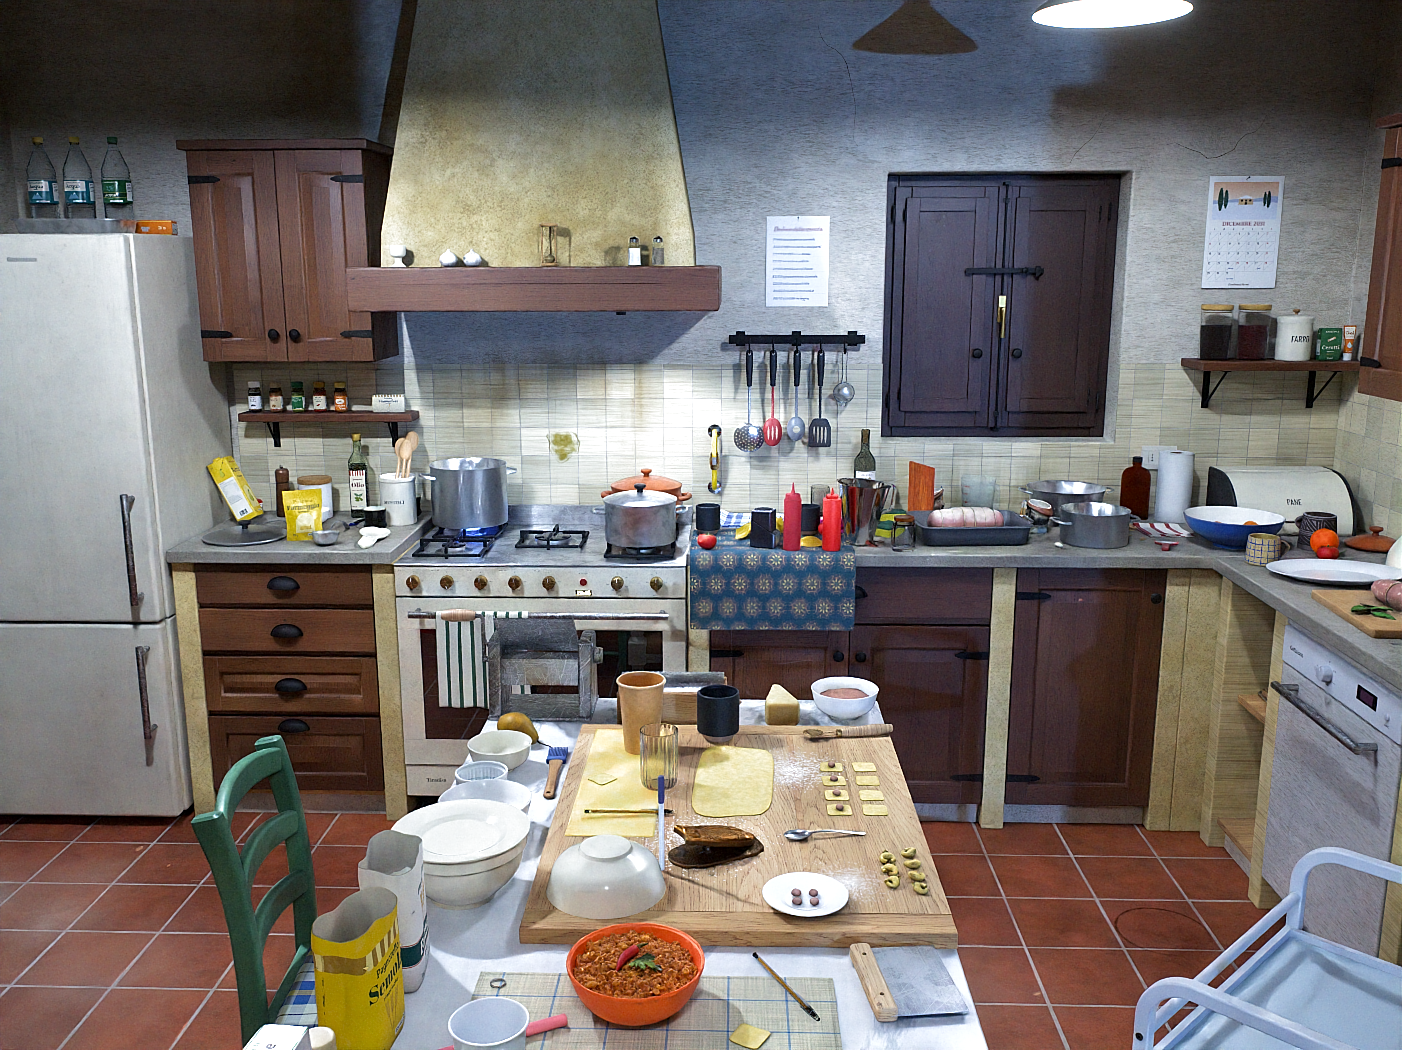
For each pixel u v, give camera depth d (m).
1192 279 4.105
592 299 3.599
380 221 4.028
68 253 3.548
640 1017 1.444
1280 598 3.206
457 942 1.670
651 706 2.215
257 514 4.123
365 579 3.802
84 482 3.688
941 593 3.743
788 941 1.652
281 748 2.355
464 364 4.245
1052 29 3.958
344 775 3.942
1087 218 4.159
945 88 4.008
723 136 4.065
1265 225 4.052
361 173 3.841
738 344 4.201
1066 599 3.736
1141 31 3.950
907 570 3.732
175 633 3.882
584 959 1.530
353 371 4.264
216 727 3.923
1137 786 3.849
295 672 3.876
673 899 1.733
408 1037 1.465
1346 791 2.910
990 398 4.302
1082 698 3.797
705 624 3.737
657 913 1.696
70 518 3.713
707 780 2.124
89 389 3.629
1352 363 3.938
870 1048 1.442
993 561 3.686
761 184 4.093
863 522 3.764
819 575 3.692
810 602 3.708
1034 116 4.016
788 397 4.227
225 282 3.932
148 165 4.154
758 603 3.715
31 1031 2.887
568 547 3.943
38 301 3.580
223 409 4.239
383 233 3.670
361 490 4.227
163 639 3.801
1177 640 3.746
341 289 3.923
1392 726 2.700
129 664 3.804
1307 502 3.920
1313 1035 1.403
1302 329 3.967
